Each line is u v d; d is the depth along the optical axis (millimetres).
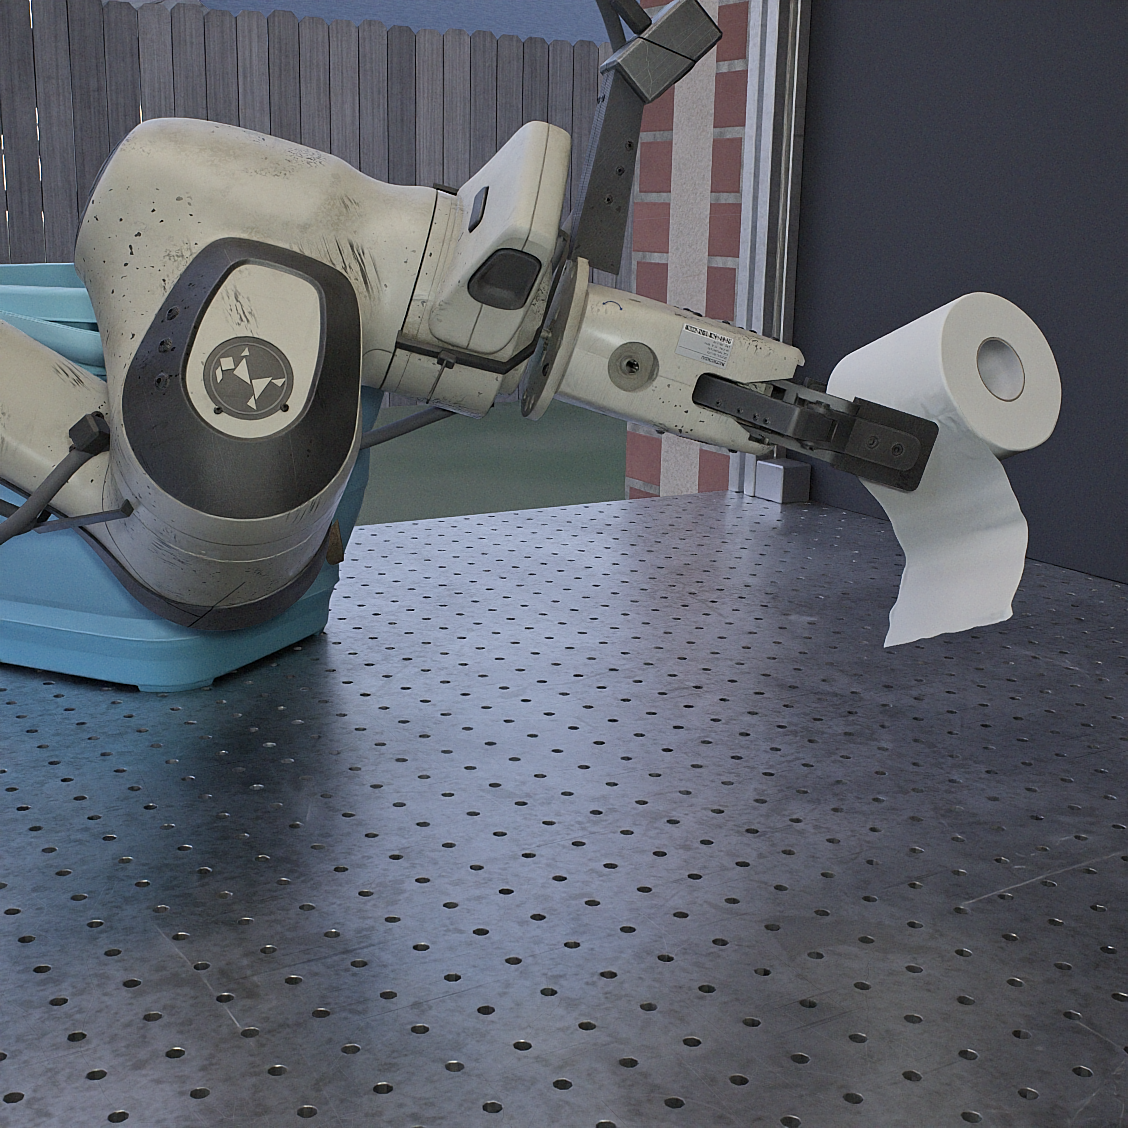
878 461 637
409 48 6990
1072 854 641
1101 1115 455
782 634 968
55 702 808
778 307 1411
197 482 540
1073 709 832
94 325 730
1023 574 1145
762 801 696
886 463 637
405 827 655
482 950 548
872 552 1210
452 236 598
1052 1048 491
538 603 1032
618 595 1058
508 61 7262
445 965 536
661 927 568
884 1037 495
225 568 597
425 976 529
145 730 771
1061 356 1151
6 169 6193
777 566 1155
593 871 615
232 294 550
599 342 606
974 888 607
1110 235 1101
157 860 617
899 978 534
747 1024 506
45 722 777
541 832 653
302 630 918
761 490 1426
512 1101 456
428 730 777
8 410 638
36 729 767
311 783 703
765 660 911
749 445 622
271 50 6656
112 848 628
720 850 638
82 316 715
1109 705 840
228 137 591
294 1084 462
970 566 661
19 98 6161
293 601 674
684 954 548
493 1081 466
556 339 625
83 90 6283
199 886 594
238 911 574
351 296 577
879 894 600
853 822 670
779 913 582
